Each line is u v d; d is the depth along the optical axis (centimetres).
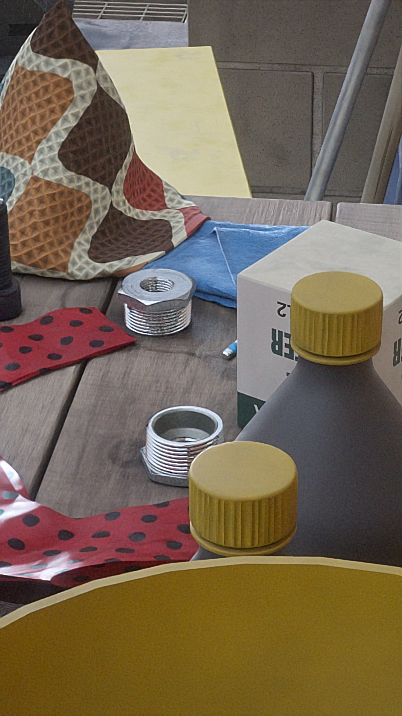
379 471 66.3
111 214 121.1
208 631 25.8
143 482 97.7
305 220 125.9
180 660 25.9
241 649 26.0
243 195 157.8
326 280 66.5
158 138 168.9
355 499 66.0
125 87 180.1
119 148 120.9
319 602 25.7
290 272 98.0
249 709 26.1
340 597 25.6
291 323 66.2
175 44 400.9
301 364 66.7
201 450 96.5
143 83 181.0
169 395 105.6
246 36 272.0
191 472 55.5
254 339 99.0
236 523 54.8
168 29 409.3
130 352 110.0
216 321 113.3
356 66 235.0
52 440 102.0
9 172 119.0
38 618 24.8
